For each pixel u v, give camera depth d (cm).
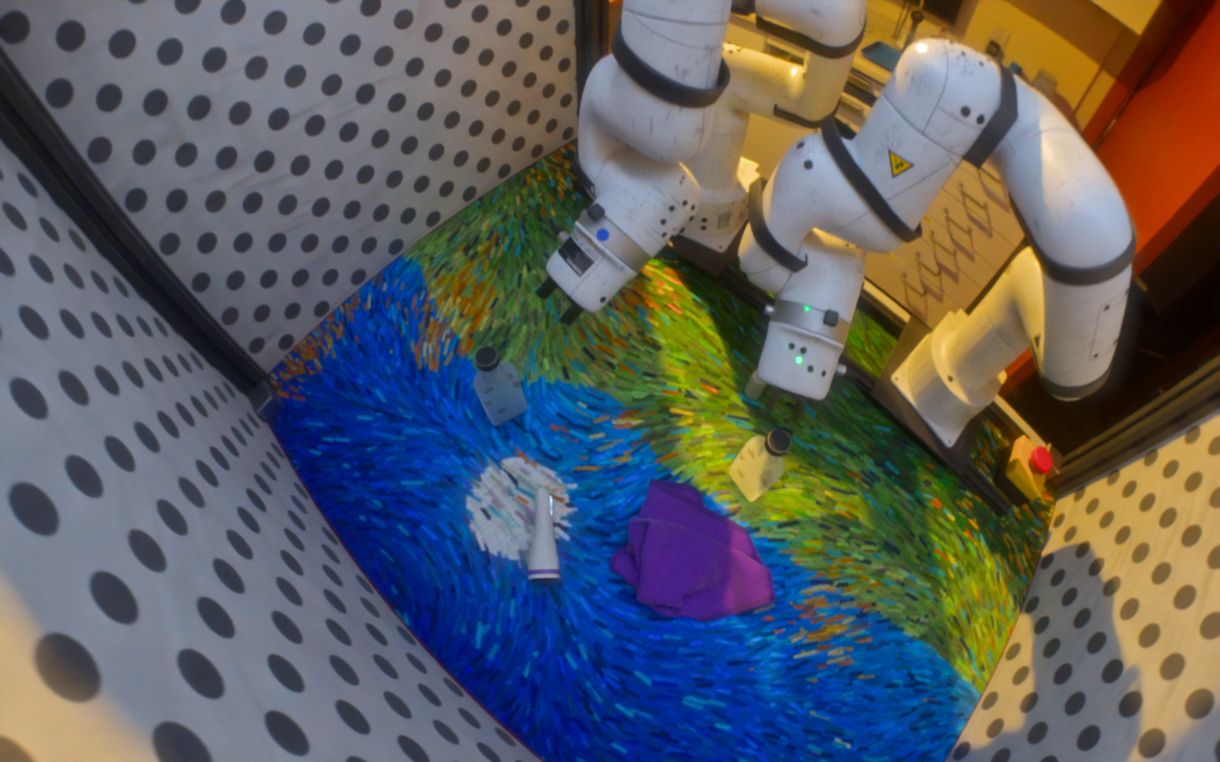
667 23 26.2
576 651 46.1
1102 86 77.3
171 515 19.8
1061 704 27.1
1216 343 82.3
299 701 18.7
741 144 55.7
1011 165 22.5
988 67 19.5
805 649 45.9
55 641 6.7
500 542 51.3
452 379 60.0
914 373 55.5
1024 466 49.5
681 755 40.8
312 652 24.6
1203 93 33.1
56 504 10.2
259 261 48.7
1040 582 45.0
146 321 31.7
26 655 5.2
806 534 51.9
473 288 66.5
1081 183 16.9
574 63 68.7
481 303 65.3
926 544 50.7
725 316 64.9
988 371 45.2
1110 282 18.4
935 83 21.3
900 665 44.0
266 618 22.6
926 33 116.6
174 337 38.0
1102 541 36.4
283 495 43.4
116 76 19.8
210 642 15.6
